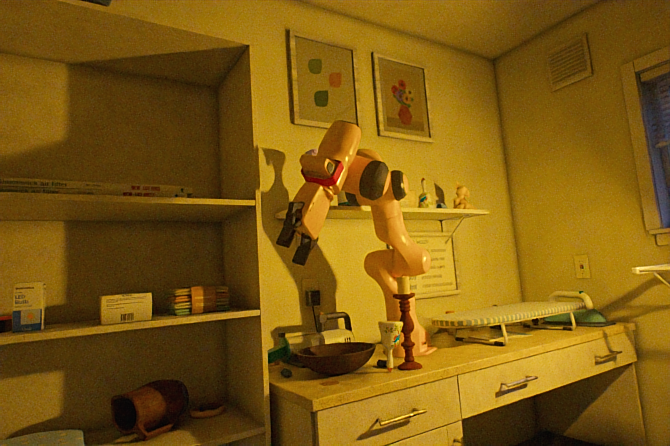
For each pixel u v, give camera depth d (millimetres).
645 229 1938
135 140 1486
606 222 2079
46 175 1336
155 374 1411
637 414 1927
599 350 1792
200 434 1197
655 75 1914
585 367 1724
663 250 1878
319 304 1740
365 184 1064
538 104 2390
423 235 2112
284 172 1789
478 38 2387
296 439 1173
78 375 1303
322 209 980
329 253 1843
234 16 1775
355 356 1297
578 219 2194
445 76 2401
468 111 2459
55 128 1367
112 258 1396
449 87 2404
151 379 1403
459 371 1363
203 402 1475
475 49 2505
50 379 1266
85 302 1340
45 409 1249
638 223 1962
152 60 1429
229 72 1546
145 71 1497
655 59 1899
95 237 1380
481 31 2318
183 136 1574
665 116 1899
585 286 2160
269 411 1235
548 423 2282
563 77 2256
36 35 1248
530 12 2175
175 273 1490
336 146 1003
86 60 1400
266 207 1724
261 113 1774
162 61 1440
